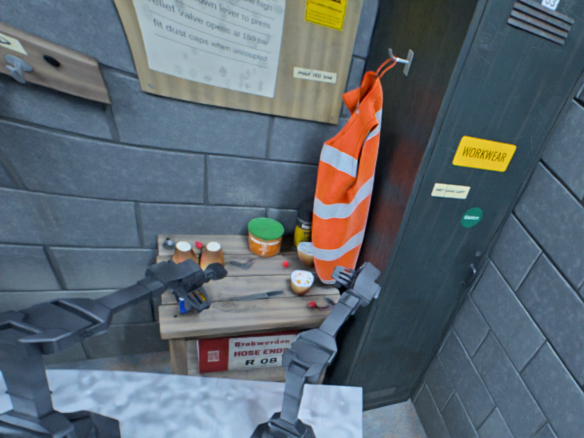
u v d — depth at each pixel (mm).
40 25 1074
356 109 1174
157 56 1136
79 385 1201
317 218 1343
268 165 1494
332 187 1273
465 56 972
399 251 1347
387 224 1336
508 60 1028
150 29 1100
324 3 1200
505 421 1607
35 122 1173
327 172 1277
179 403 1262
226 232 1612
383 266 1386
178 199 1437
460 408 1846
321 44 1274
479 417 1736
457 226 1380
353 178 1261
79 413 1084
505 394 1585
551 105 1188
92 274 1502
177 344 1343
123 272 1542
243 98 1288
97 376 1230
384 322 1595
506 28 965
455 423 1889
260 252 1584
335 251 1418
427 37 1064
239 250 1582
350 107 1199
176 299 1272
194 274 1131
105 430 1139
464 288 1663
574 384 1307
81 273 1485
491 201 1365
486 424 1699
